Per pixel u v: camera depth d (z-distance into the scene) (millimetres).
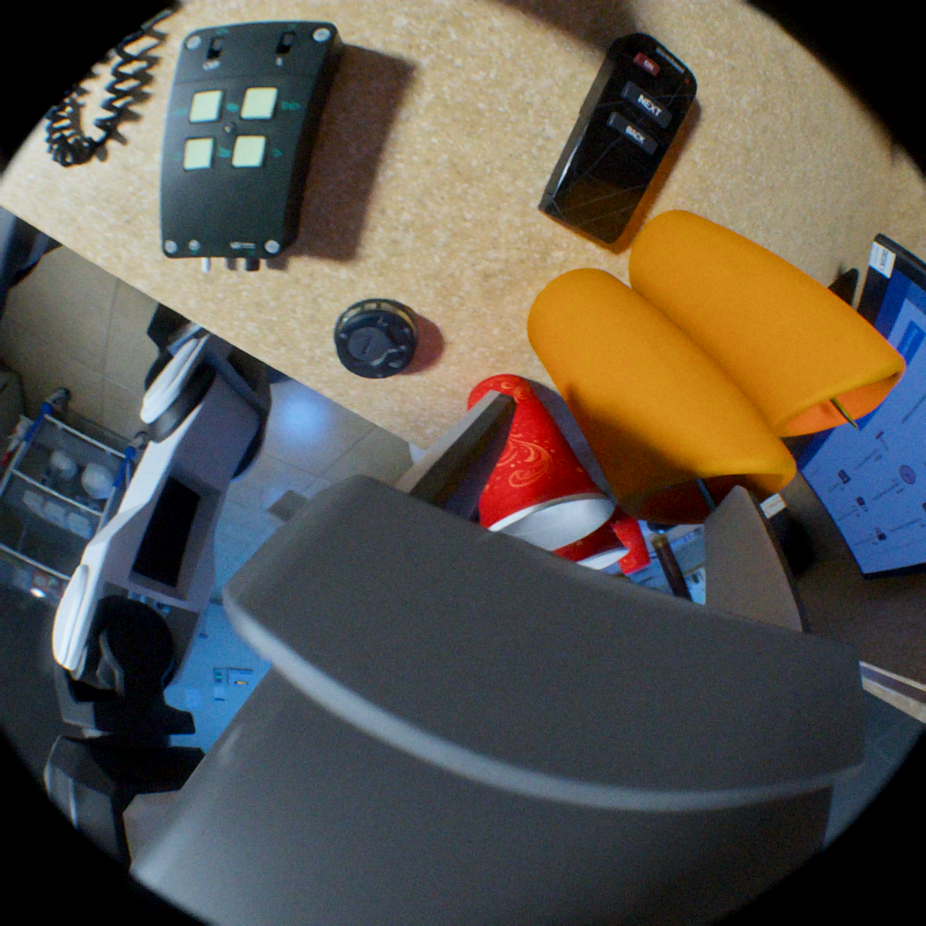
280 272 122
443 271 143
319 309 145
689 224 105
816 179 67
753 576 52
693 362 94
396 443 1429
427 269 141
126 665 145
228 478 349
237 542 1977
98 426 835
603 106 66
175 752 132
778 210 101
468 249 135
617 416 109
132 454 870
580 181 98
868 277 75
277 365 165
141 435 944
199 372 313
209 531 302
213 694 2458
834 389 54
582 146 84
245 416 383
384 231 120
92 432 840
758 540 55
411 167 97
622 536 438
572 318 136
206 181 60
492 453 79
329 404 1158
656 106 60
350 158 87
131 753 85
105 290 475
